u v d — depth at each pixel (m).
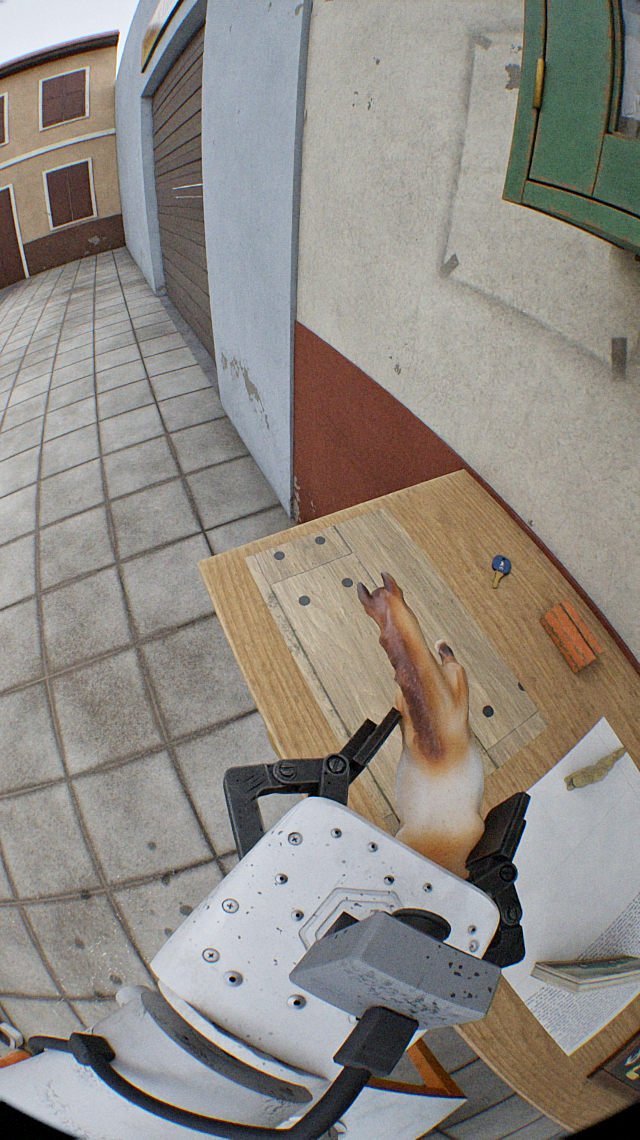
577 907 0.254
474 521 0.597
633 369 0.330
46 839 0.856
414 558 0.546
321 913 0.094
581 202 0.154
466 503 0.620
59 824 0.901
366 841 0.119
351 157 0.535
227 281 1.407
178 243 2.516
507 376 0.513
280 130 0.627
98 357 2.783
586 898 0.259
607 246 0.277
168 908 0.796
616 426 0.383
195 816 0.999
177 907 0.803
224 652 1.349
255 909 0.092
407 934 0.053
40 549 1.566
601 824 0.316
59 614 1.379
